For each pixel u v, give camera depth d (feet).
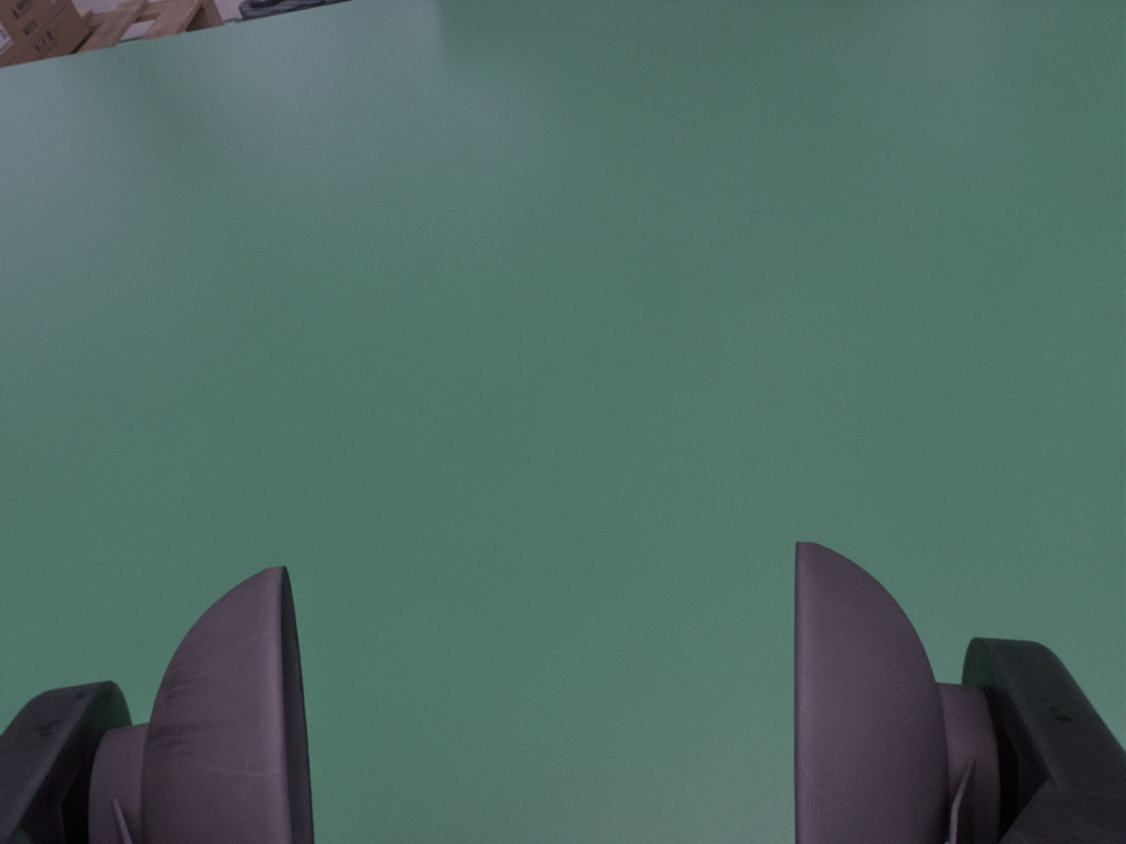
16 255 1.193
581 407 0.791
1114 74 1.092
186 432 0.852
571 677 0.592
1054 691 0.214
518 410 0.801
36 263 1.166
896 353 0.779
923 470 0.676
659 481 0.710
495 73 1.414
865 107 1.131
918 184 0.977
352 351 0.909
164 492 0.793
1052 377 0.728
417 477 0.757
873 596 0.239
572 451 0.751
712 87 1.248
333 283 1.014
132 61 1.755
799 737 0.205
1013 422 0.698
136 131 1.468
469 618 0.640
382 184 1.183
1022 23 1.243
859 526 0.647
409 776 0.558
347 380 0.874
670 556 0.653
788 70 1.250
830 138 1.086
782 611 0.604
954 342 0.778
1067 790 0.173
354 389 0.861
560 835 0.517
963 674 0.277
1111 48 1.145
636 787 0.530
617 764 0.543
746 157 1.083
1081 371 0.728
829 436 0.718
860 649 0.219
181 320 1.005
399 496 0.743
